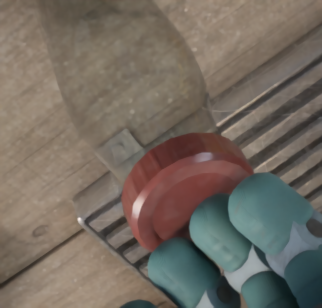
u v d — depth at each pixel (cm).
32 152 38.6
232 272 17.1
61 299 47.8
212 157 17.4
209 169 17.6
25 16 33.0
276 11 38.0
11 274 44.4
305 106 40.0
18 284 45.3
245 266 16.7
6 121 36.6
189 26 36.7
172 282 17.2
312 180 44.7
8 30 33.2
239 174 18.1
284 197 15.2
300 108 40.1
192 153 17.4
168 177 17.3
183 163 17.2
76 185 41.3
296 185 45.0
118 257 43.1
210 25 37.1
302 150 45.5
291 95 39.1
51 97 36.7
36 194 40.7
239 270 16.9
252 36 38.6
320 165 47.2
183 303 17.4
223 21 37.2
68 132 38.6
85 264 46.2
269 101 38.8
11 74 34.9
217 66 39.1
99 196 40.1
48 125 37.8
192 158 17.3
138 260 46.6
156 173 17.3
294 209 15.1
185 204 18.2
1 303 46.0
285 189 15.4
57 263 45.2
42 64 35.2
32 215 41.7
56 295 47.4
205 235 16.8
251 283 16.4
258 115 39.2
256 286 16.3
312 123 41.8
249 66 39.9
